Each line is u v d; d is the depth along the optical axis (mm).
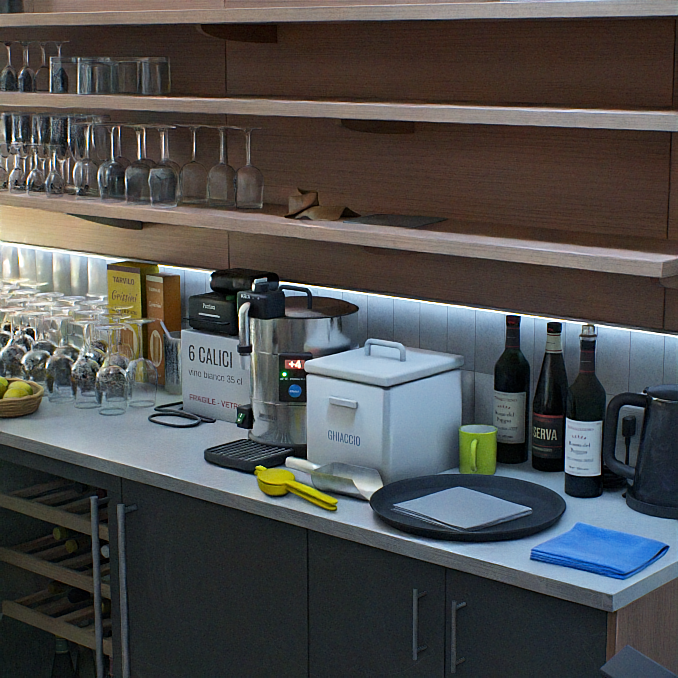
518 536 2598
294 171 3465
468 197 3152
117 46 3798
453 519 2666
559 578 2410
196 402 3466
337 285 3432
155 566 3090
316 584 2791
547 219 3032
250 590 2912
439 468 2991
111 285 3840
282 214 3293
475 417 3243
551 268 3043
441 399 2967
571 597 2392
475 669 2570
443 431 2985
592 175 2948
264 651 2912
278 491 2834
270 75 3469
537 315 3073
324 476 2842
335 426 2932
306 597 2814
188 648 3060
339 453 2936
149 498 3070
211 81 3598
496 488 2883
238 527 2908
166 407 3550
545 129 3003
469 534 2569
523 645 2494
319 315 3054
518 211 3075
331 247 3425
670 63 2803
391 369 2882
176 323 3774
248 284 3412
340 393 2911
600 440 2814
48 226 4088
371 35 3257
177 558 3040
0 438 3346
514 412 3038
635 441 2975
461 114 2802
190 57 3632
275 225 3158
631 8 2539
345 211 3208
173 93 3622
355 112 2969
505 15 2706
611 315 2967
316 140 3406
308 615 2823
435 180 3202
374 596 2699
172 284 3748
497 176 3096
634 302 2929
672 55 2798
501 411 3046
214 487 2911
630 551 2498
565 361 3072
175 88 3682
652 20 2814
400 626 2669
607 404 3016
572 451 2821
